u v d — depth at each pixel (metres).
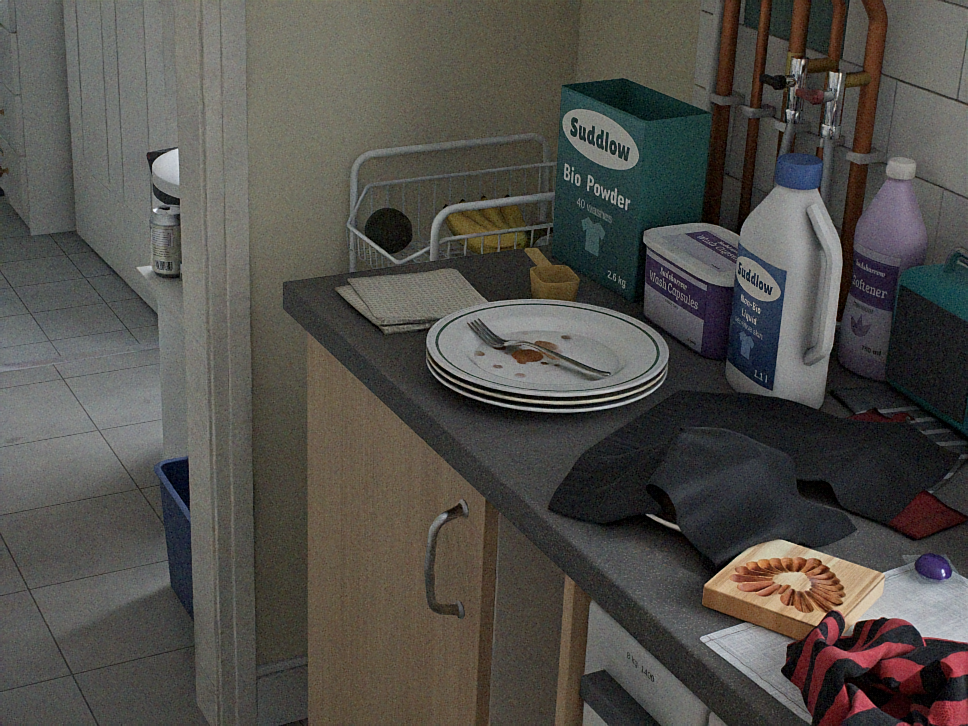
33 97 4.777
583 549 1.535
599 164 2.116
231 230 2.403
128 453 3.667
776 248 1.757
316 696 2.358
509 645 1.860
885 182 1.859
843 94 1.923
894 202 1.845
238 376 2.497
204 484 2.586
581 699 1.688
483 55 2.510
